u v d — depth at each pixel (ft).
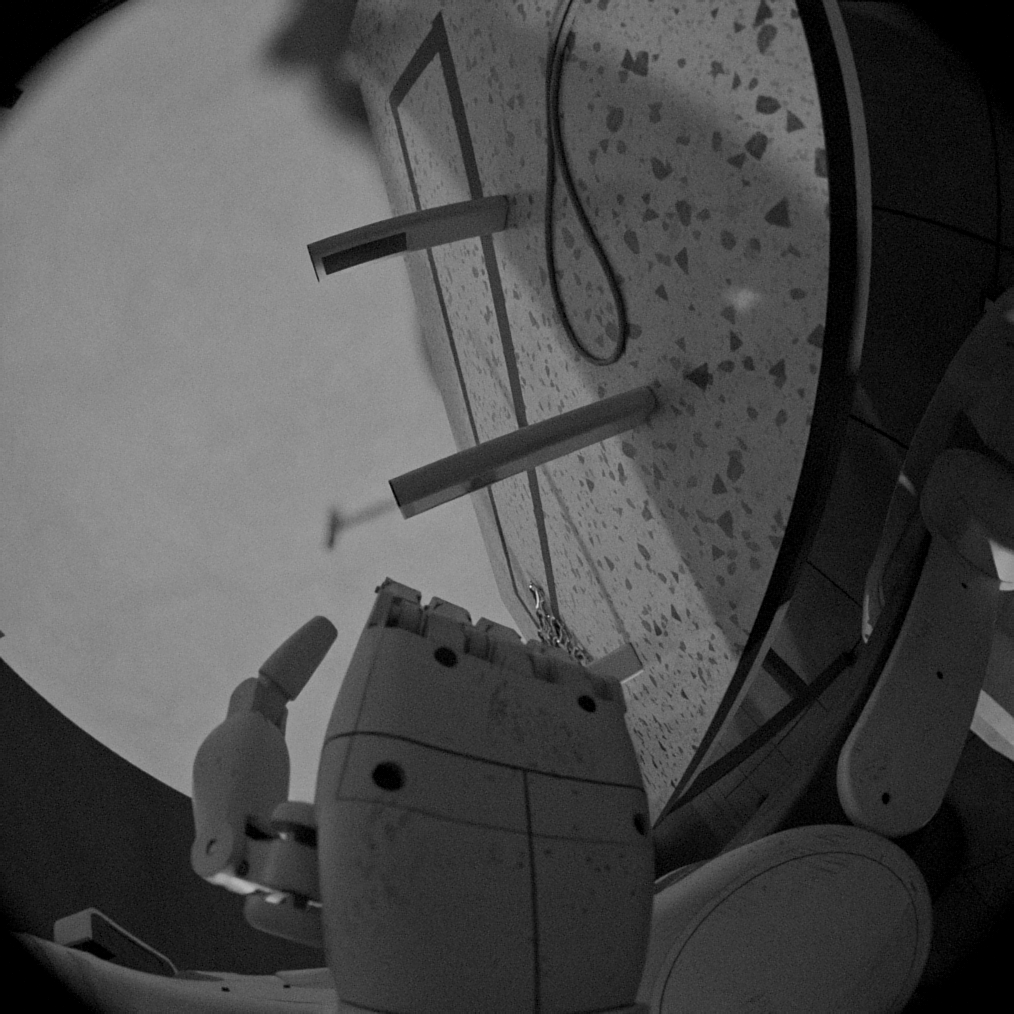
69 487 2.369
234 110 1.631
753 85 0.312
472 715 0.278
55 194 1.237
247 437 2.969
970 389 0.902
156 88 1.211
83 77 0.753
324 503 3.549
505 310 1.436
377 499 3.748
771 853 0.409
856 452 2.488
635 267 0.749
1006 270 0.895
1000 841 1.087
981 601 0.644
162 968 0.488
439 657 0.314
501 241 1.217
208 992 0.325
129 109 1.200
